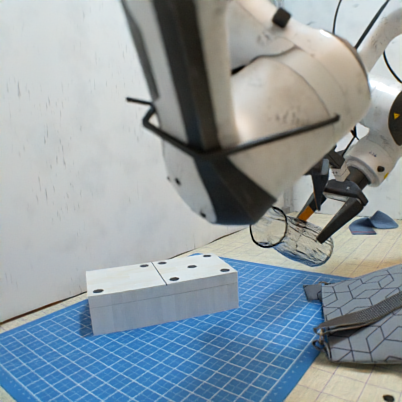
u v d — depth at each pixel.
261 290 0.699
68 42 0.687
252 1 0.268
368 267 0.774
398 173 1.166
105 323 0.558
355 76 0.249
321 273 0.760
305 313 0.588
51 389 0.419
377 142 0.643
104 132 0.772
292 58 0.250
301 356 0.466
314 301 0.630
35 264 0.663
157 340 0.535
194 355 0.490
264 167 0.240
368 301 0.507
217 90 0.184
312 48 0.250
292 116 0.240
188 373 0.448
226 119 0.202
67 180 0.706
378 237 0.995
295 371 0.435
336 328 0.463
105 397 0.404
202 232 1.036
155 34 0.162
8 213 0.618
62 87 0.685
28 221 0.650
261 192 0.245
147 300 0.576
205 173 0.229
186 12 0.145
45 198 0.674
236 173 0.230
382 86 0.589
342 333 0.470
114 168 0.802
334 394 0.386
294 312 0.596
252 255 0.927
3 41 0.589
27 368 0.463
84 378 0.443
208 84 0.177
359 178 0.650
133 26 0.177
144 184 0.867
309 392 0.395
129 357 0.491
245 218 0.254
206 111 0.189
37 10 0.632
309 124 0.238
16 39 0.608
